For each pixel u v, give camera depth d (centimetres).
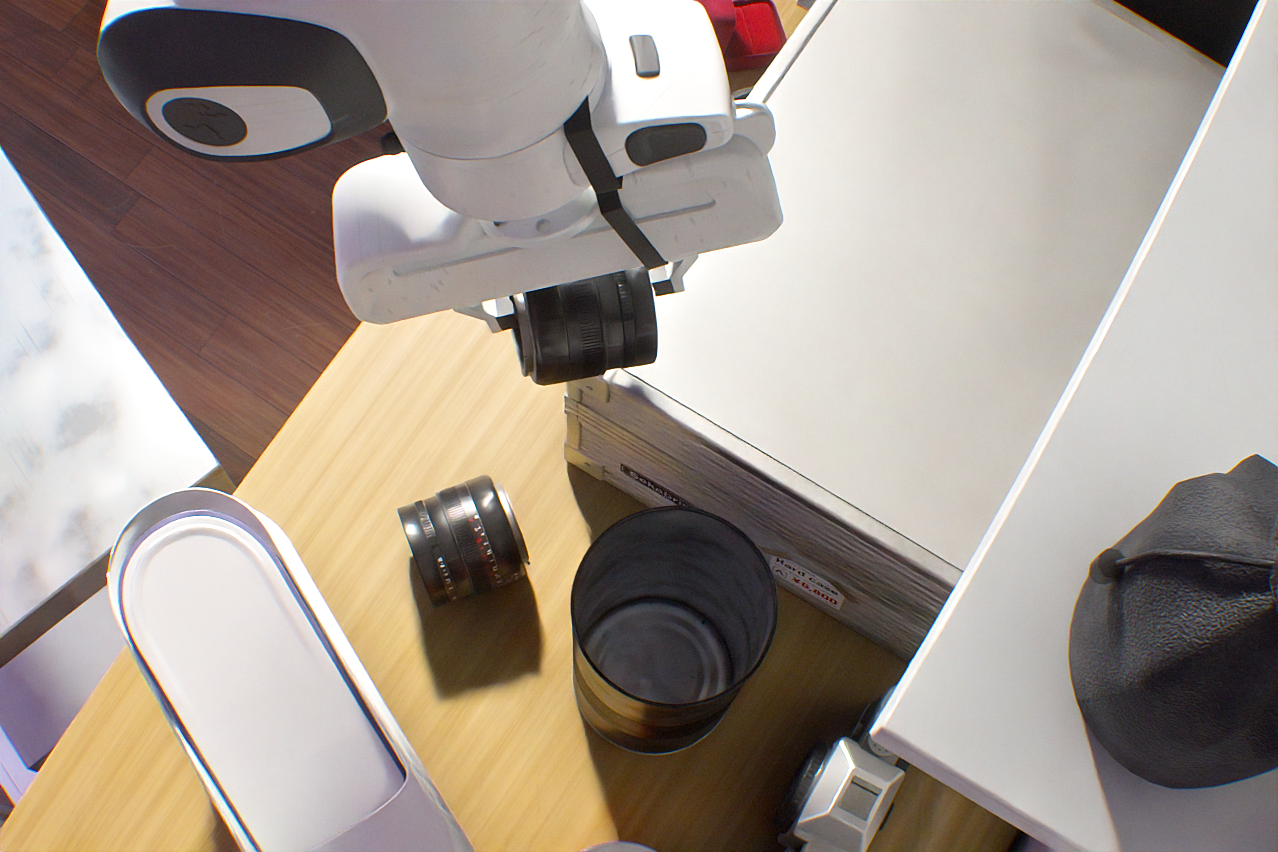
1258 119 52.4
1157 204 84.6
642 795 89.4
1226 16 106.1
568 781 89.5
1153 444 47.8
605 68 56.0
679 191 63.0
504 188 56.3
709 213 64.9
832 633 93.2
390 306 67.7
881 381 80.0
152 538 68.2
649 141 57.0
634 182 62.0
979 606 45.8
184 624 68.2
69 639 145.5
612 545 77.3
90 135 193.2
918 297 81.8
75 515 98.0
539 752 90.0
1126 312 49.4
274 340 184.1
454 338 98.8
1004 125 85.8
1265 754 36.4
